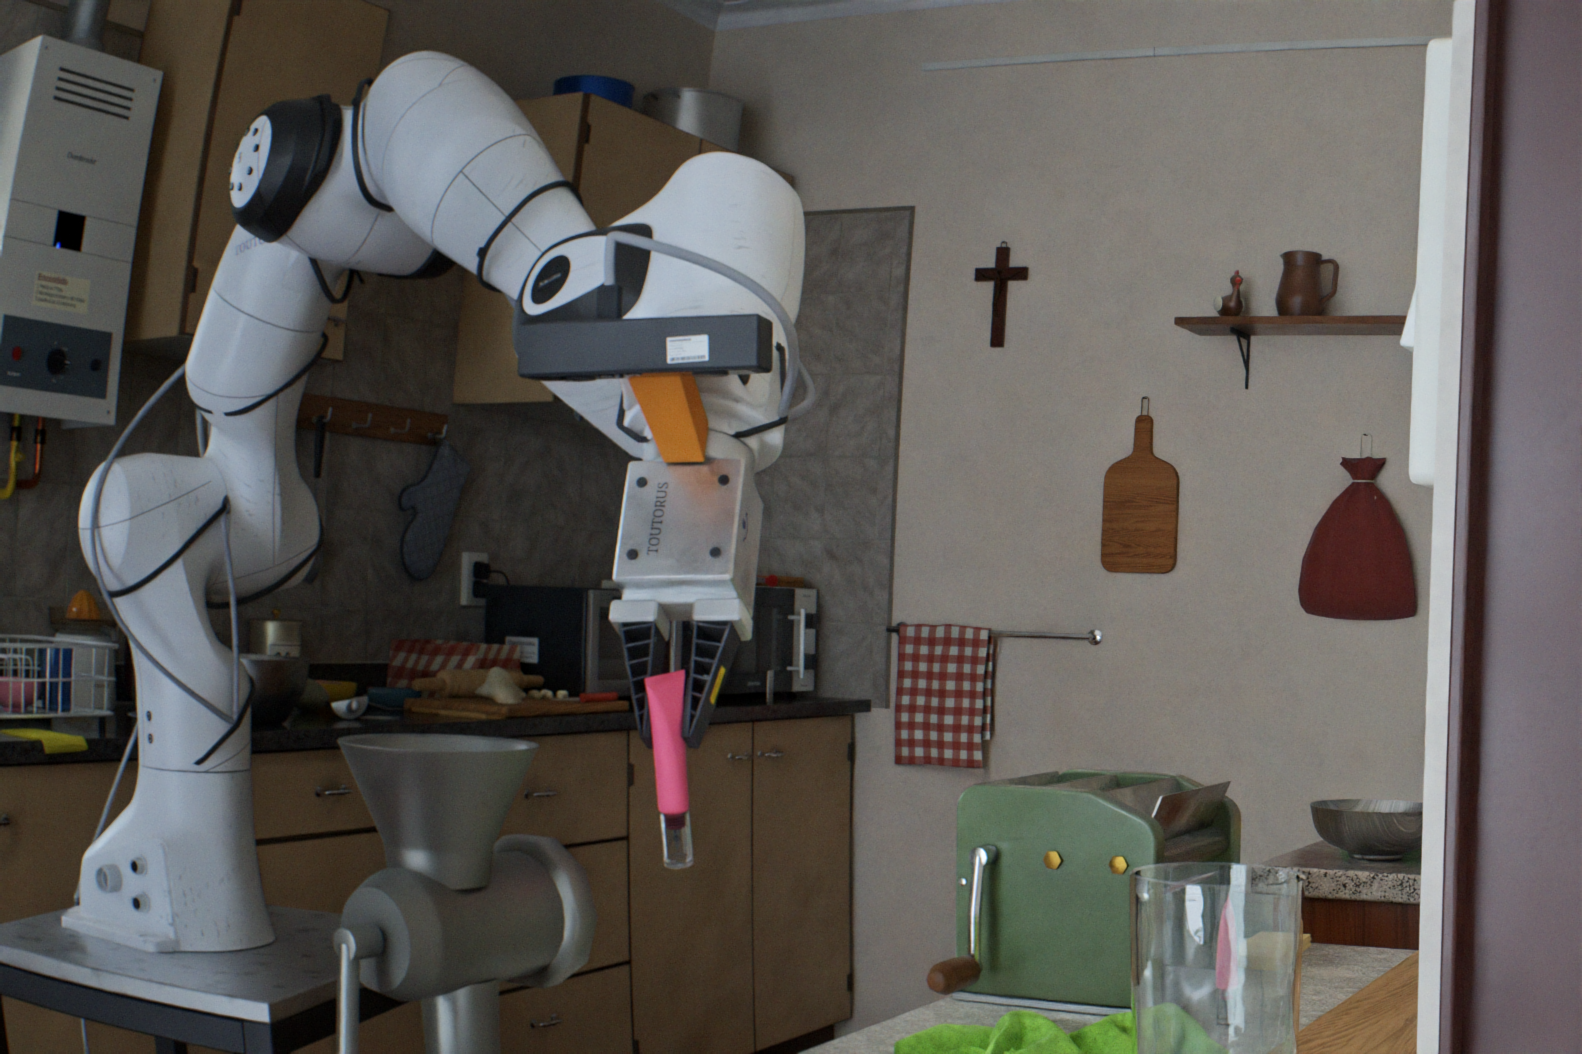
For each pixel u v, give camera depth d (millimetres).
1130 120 4395
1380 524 4218
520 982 859
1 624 2361
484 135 1086
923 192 4477
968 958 1411
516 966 823
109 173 2388
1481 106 414
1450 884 411
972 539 4434
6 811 1897
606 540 4289
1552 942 418
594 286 967
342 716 2817
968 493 4438
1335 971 1683
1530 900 419
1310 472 4306
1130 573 4369
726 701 4066
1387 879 1907
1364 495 4229
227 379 1210
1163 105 4383
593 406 1018
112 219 2414
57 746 1976
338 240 1167
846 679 4481
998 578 4421
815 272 4520
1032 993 1452
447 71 1117
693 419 911
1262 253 4336
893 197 4490
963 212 4458
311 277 1227
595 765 3424
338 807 2685
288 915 1418
